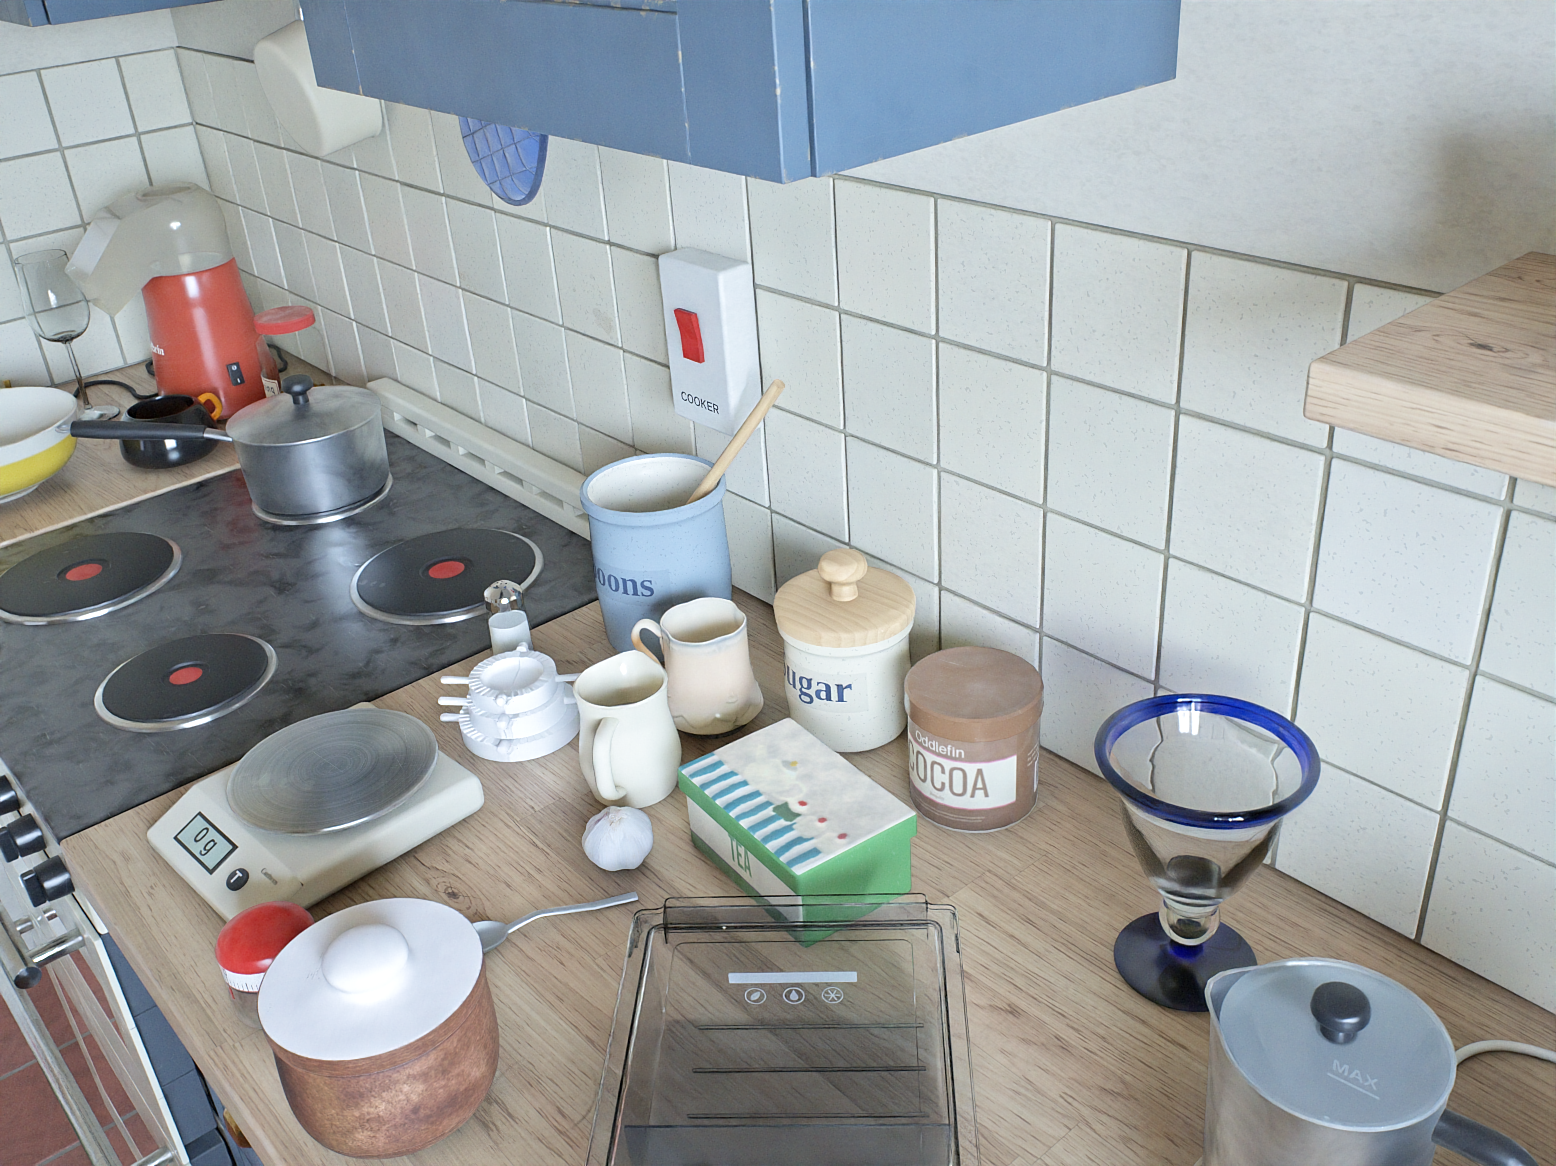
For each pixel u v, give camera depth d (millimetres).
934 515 1109
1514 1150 594
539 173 1244
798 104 642
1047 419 986
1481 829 836
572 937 965
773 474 1253
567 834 1062
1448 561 790
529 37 767
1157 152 846
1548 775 790
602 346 1395
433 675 1271
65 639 1377
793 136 647
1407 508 797
